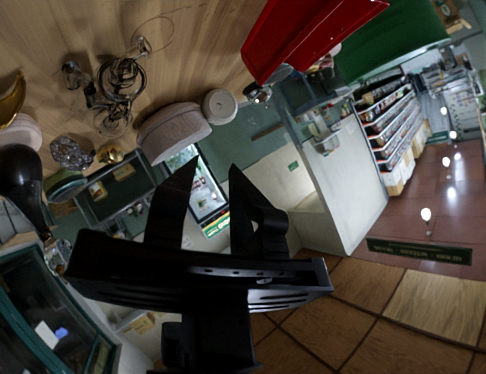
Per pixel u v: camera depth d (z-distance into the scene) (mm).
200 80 324
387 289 2130
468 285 1334
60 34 88
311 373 1672
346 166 3315
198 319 78
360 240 3346
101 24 107
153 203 94
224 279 116
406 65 4343
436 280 1717
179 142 336
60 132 199
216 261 96
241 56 288
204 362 66
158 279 101
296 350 2070
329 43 235
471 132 4641
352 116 3537
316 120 3050
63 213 2330
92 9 88
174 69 244
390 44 508
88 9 86
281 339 2351
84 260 67
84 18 91
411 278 2013
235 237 149
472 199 2197
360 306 2169
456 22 806
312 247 4011
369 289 2323
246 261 103
